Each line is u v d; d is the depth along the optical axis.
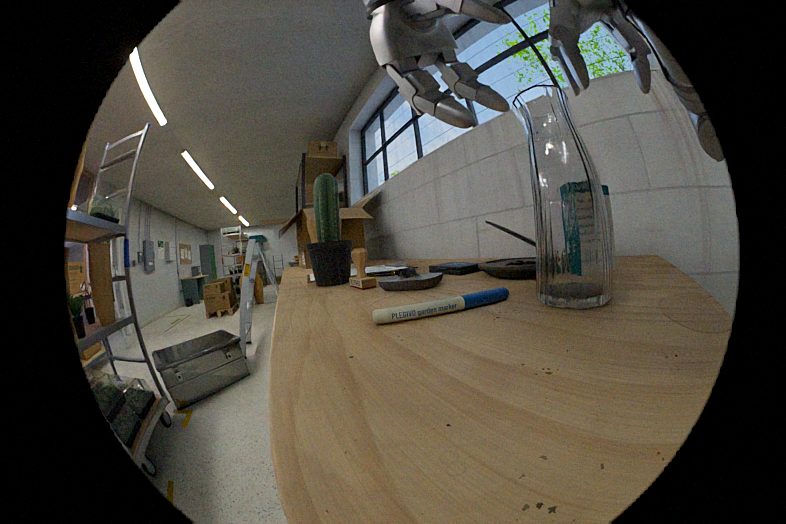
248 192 3.472
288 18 0.517
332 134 2.224
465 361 0.096
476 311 0.171
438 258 0.933
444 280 0.347
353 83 1.386
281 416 0.056
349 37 0.847
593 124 0.307
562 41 0.060
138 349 0.835
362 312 0.204
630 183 0.264
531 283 0.239
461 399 0.067
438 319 0.165
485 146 0.639
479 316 0.158
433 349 0.114
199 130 1.189
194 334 1.814
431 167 0.898
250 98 1.160
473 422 0.053
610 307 0.106
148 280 1.912
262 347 1.786
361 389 0.080
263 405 0.908
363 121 1.716
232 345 1.155
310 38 0.766
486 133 0.622
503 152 0.584
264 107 1.364
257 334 2.142
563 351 0.079
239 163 2.250
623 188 0.286
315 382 0.084
